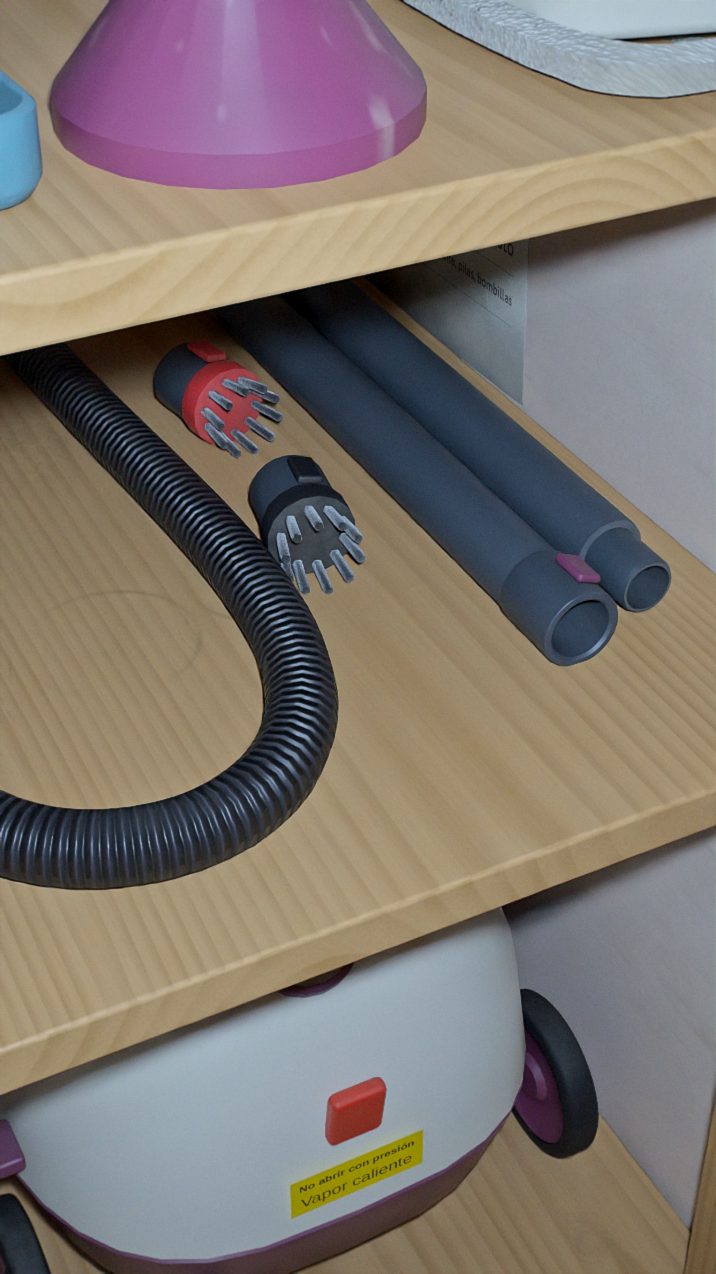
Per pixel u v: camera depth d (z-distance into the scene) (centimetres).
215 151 39.9
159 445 70.1
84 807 56.7
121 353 81.1
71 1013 49.9
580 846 55.7
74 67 42.2
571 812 56.5
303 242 39.6
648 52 44.0
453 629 64.2
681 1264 82.4
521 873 55.1
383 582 66.6
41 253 37.6
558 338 73.6
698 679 61.9
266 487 66.9
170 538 69.0
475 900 54.8
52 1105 71.7
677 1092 82.3
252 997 52.4
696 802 57.3
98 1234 73.1
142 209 39.4
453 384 72.9
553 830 55.8
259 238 39.0
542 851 55.1
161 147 40.1
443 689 61.5
